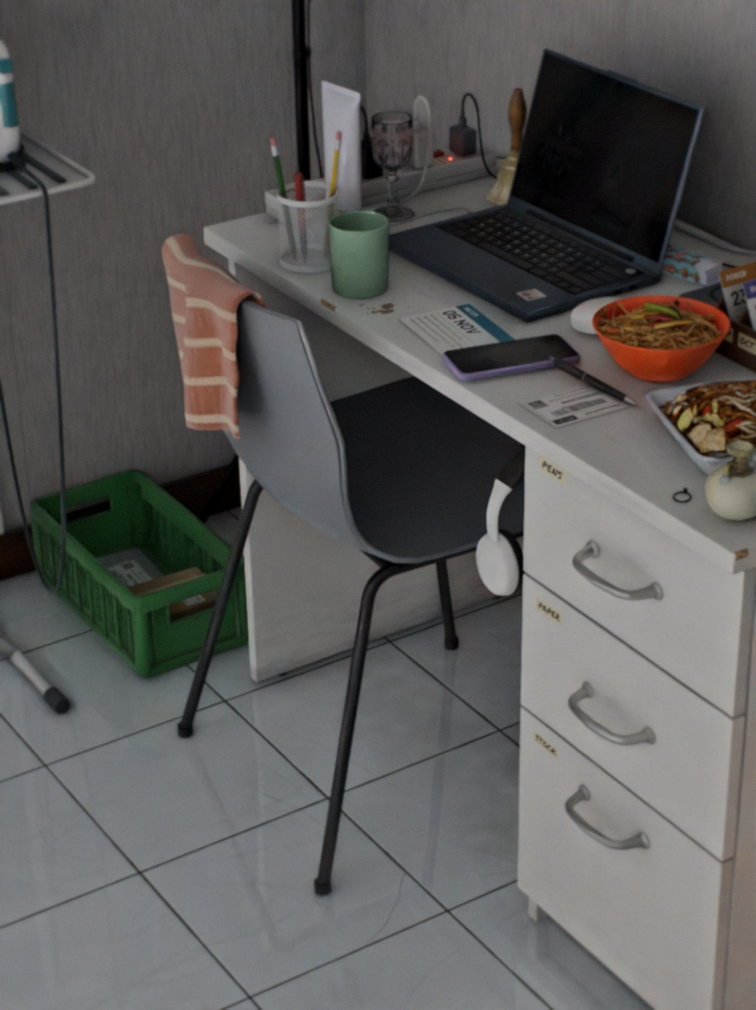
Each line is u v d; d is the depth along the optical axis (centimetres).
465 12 330.0
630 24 296.8
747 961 244.7
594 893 259.8
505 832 296.2
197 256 269.0
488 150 310.1
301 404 258.6
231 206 355.6
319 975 270.8
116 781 308.2
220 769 310.3
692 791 235.8
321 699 325.9
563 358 251.6
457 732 317.6
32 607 351.1
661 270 272.8
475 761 311.1
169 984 269.8
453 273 273.9
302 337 252.7
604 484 228.9
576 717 252.2
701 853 237.6
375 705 324.3
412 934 277.5
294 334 253.2
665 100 270.8
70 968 272.8
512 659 334.9
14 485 354.0
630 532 232.2
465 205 300.1
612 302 253.6
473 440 301.5
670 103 270.1
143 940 277.3
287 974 271.1
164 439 367.0
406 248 281.7
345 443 300.8
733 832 233.7
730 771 229.0
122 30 331.7
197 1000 267.1
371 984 269.2
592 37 304.8
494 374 249.2
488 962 272.5
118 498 360.8
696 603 225.4
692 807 236.6
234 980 270.3
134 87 336.8
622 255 277.2
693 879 240.5
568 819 260.2
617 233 278.4
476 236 285.5
